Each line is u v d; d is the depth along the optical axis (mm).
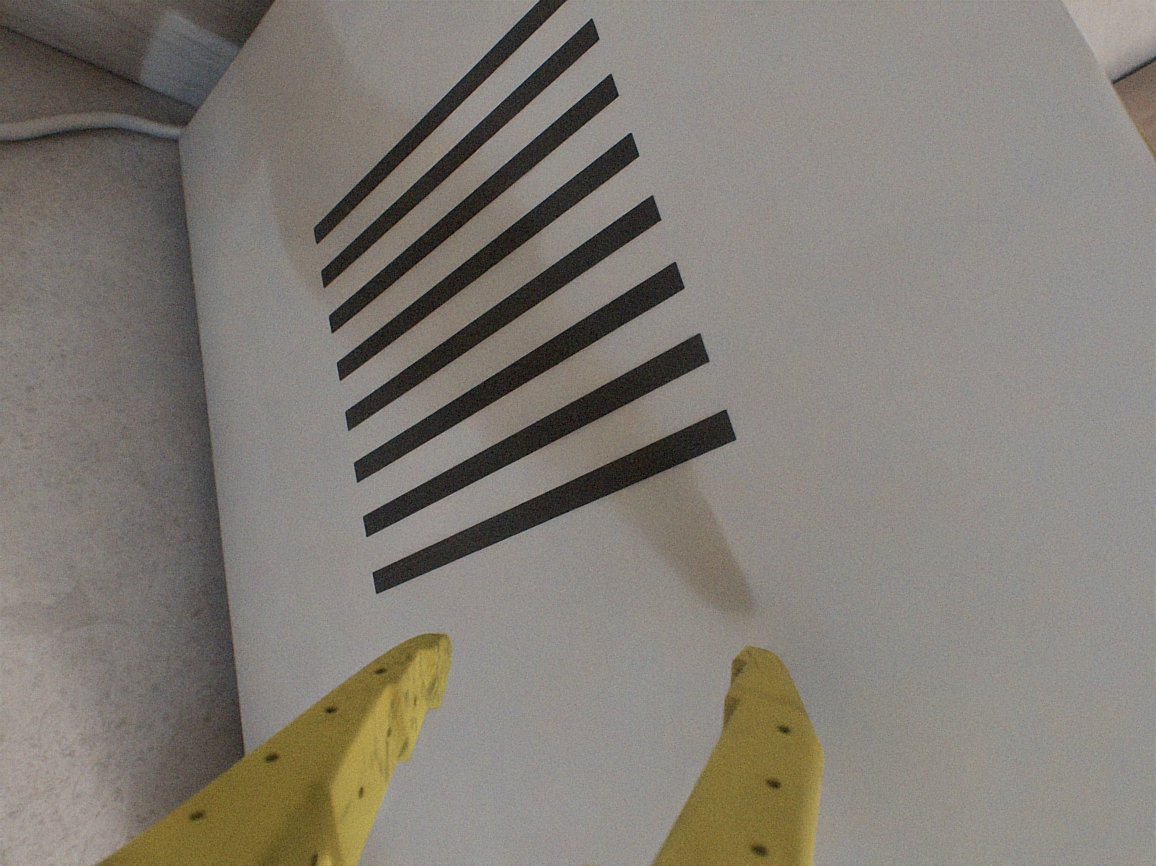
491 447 164
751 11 131
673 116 140
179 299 283
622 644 138
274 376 229
